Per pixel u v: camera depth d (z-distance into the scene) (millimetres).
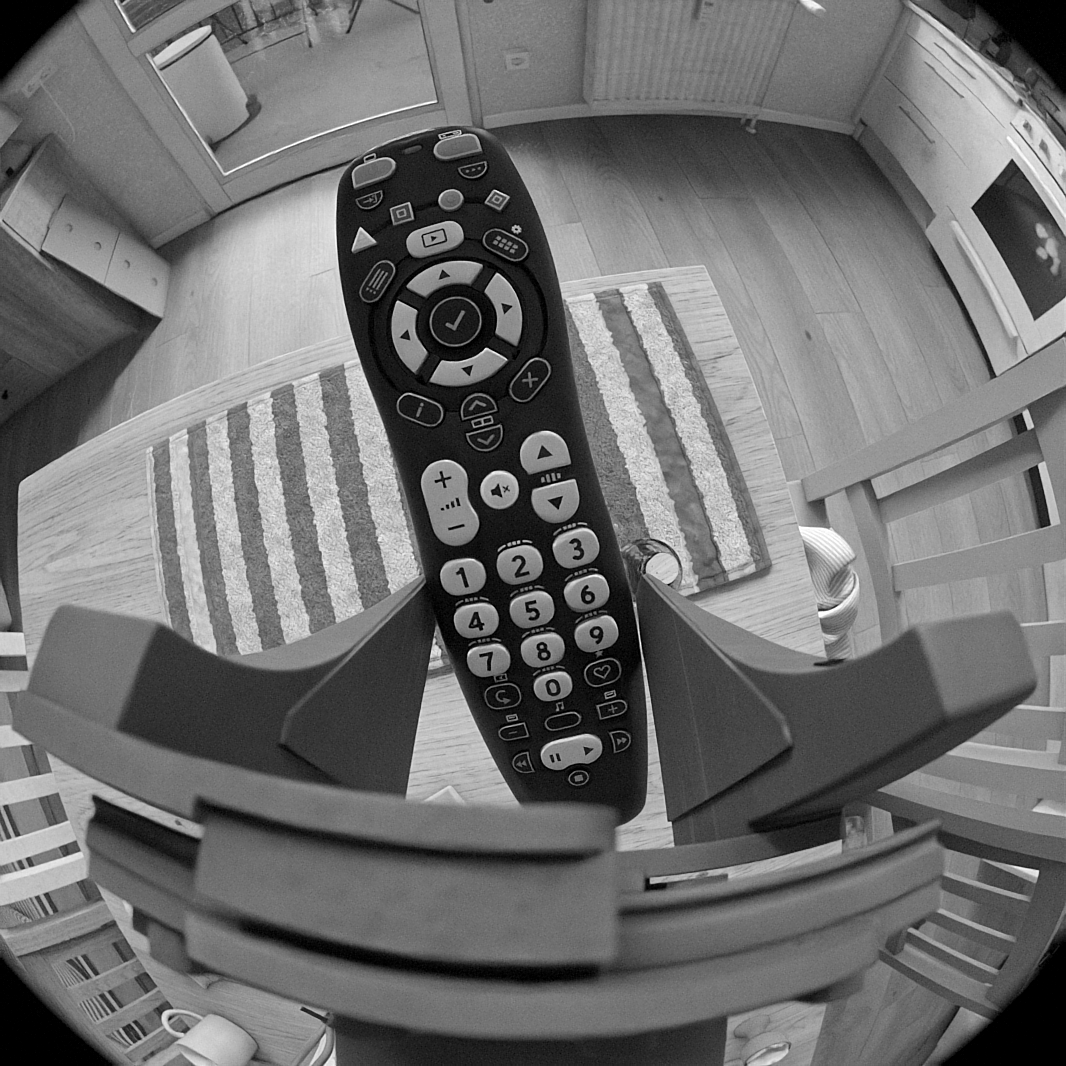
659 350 373
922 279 1215
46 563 367
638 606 150
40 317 902
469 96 1186
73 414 1229
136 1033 399
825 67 1004
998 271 912
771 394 1153
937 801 401
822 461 1121
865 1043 707
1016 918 734
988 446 1114
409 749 120
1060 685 905
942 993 233
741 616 343
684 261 1222
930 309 1195
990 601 1037
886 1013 748
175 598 353
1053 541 262
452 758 333
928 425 398
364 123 1196
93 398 1232
